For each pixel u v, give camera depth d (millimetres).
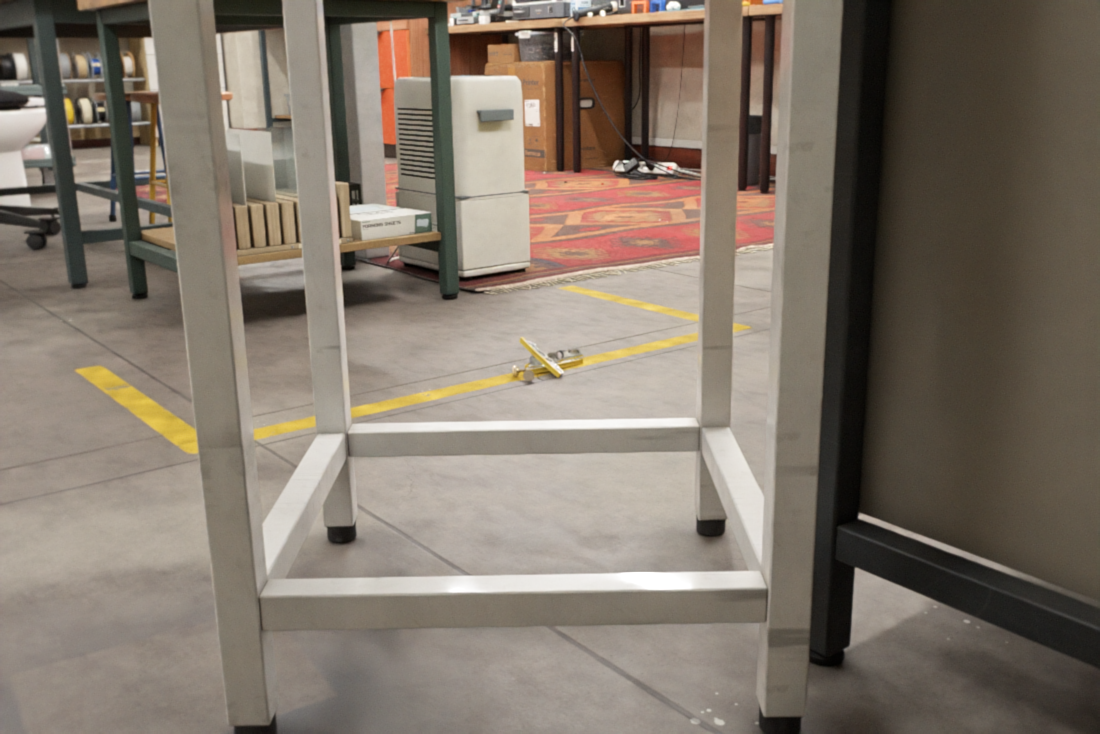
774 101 5084
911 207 886
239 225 2276
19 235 3752
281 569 947
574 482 1459
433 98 2488
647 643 1052
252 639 873
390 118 6460
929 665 1006
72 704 968
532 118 5551
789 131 767
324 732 921
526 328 2310
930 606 1114
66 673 1018
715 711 941
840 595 988
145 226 2888
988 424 866
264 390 1900
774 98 5081
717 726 919
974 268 851
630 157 5799
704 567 1208
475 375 1968
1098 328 782
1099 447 797
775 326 819
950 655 1022
